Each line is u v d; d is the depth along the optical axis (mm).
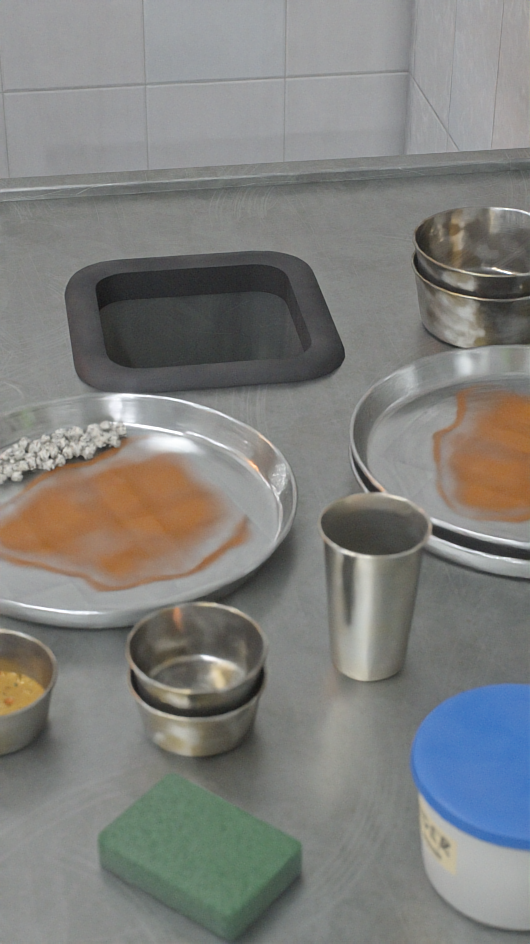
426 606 1214
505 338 1498
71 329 1531
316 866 1010
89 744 1095
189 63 2458
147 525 1291
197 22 2427
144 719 1085
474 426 1381
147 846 992
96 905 984
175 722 1062
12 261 1651
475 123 2187
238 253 1643
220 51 2455
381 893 993
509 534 1258
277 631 1190
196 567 1248
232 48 2456
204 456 1370
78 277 1599
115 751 1090
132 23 2413
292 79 2495
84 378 1466
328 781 1069
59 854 1017
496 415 1396
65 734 1102
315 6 2441
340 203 1764
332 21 2457
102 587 1227
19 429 1383
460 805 935
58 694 1134
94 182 1770
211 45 2448
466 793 942
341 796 1058
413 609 1133
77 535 1280
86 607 1209
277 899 989
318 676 1151
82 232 1704
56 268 1640
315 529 1290
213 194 1780
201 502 1316
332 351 1490
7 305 1578
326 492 1331
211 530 1287
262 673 1097
